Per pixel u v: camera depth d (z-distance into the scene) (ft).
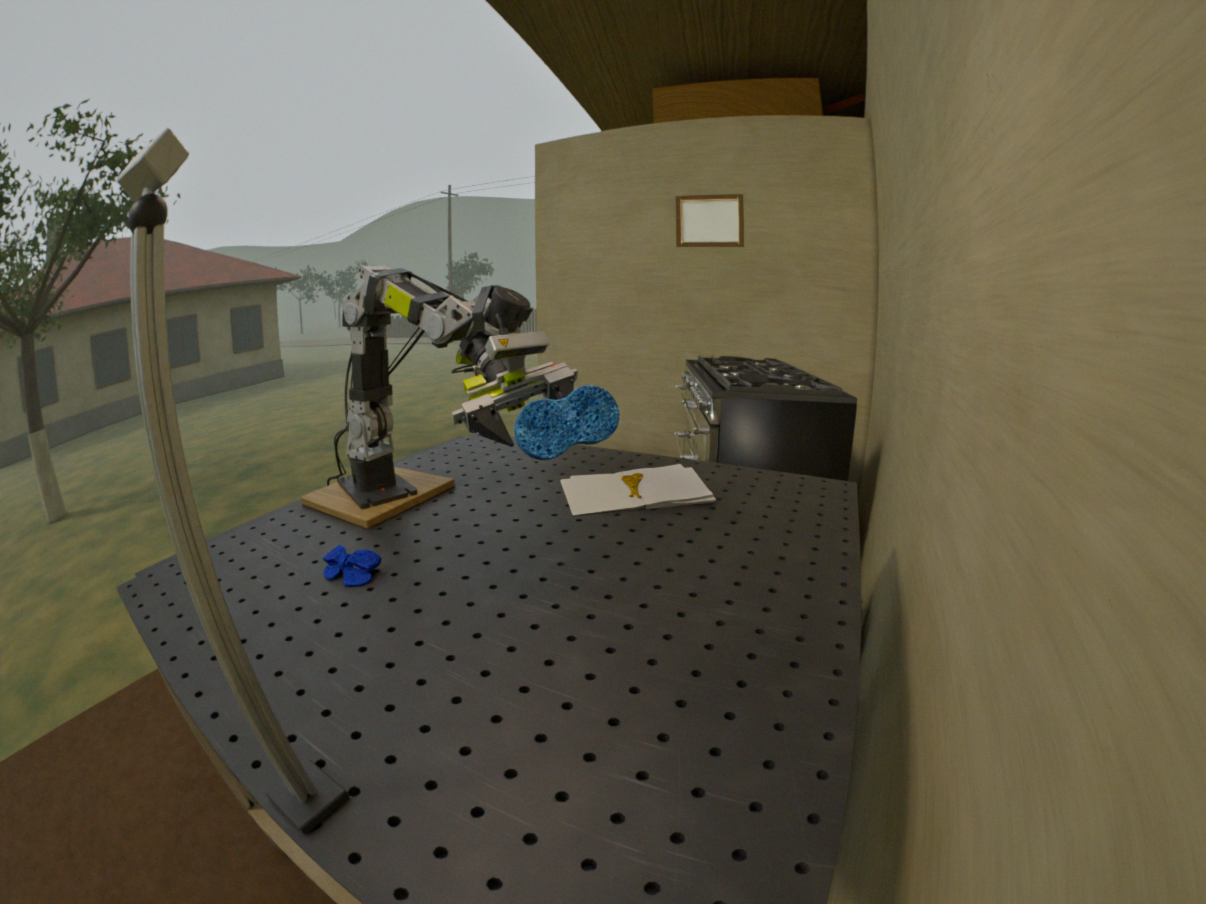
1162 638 0.426
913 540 3.306
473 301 2.529
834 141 7.616
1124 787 0.374
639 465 3.928
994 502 1.646
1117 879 0.245
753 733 1.372
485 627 1.952
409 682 1.605
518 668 1.715
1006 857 0.676
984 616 1.520
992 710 1.180
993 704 1.189
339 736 1.310
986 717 1.209
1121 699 0.506
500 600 2.147
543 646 1.843
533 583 2.289
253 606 1.948
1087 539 0.830
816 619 1.926
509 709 1.512
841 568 2.328
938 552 2.488
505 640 1.874
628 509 3.106
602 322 11.192
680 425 11.062
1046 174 0.949
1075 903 0.315
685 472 3.590
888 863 1.524
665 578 2.317
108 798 2.396
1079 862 0.386
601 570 2.402
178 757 3.340
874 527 6.003
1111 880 0.259
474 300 2.635
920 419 3.617
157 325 0.635
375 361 2.981
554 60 11.249
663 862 0.961
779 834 1.000
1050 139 0.843
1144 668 0.459
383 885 0.837
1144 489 0.583
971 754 1.216
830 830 0.979
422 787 1.170
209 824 2.736
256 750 1.170
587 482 3.549
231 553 2.423
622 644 1.853
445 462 4.068
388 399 3.142
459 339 2.651
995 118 1.270
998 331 1.684
